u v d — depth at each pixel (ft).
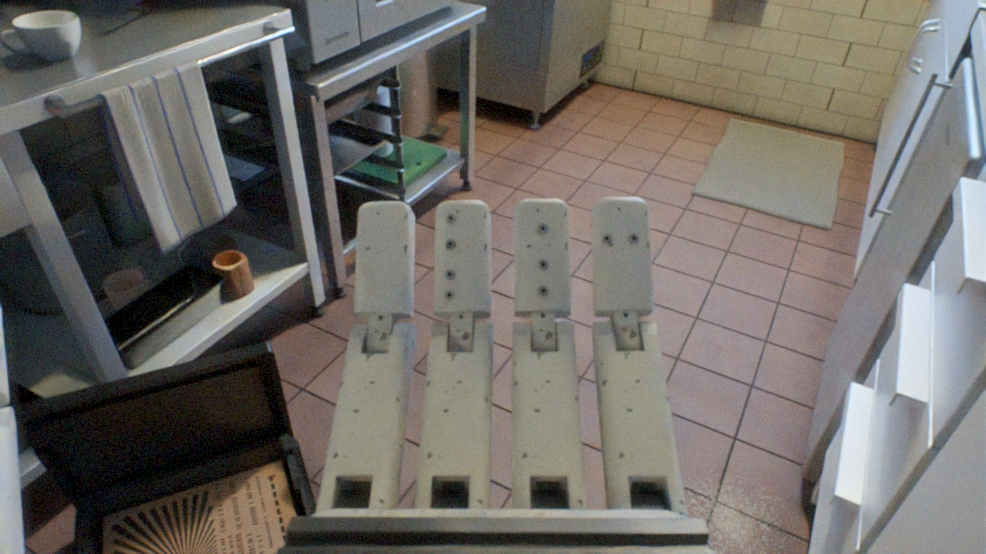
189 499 4.159
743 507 4.702
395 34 5.995
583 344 5.994
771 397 5.557
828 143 9.498
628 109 10.291
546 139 9.341
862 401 3.490
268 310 6.211
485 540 0.365
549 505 0.433
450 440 0.457
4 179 3.250
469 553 0.351
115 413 3.704
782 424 5.326
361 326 0.529
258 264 5.683
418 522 0.372
